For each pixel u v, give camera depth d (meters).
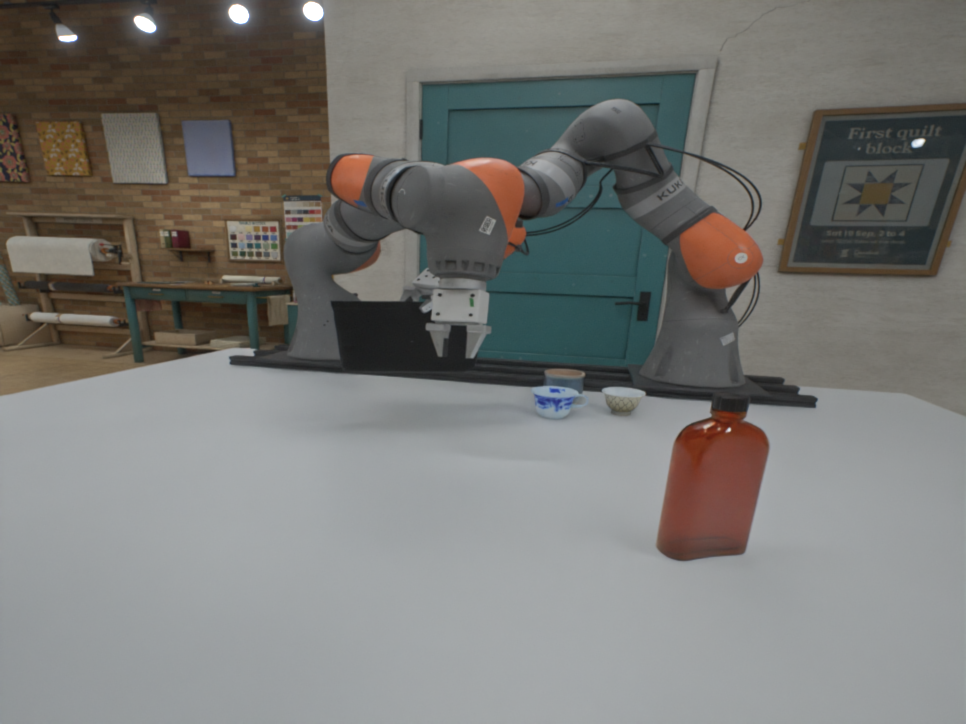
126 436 0.819
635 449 0.835
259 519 0.569
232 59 4.333
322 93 4.261
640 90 1.886
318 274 1.317
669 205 1.093
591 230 2.069
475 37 1.944
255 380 1.232
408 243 2.204
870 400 1.227
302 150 4.428
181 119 4.569
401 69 2.028
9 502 0.593
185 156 4.660
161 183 4.769
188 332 4.897
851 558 0.530
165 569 0.473
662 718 0.333
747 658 0.387
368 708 0.333
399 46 2.006
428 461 0.756
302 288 1.332
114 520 0.558
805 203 1.869
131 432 0.838
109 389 1.106
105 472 0.680
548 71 1.915
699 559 0.517
